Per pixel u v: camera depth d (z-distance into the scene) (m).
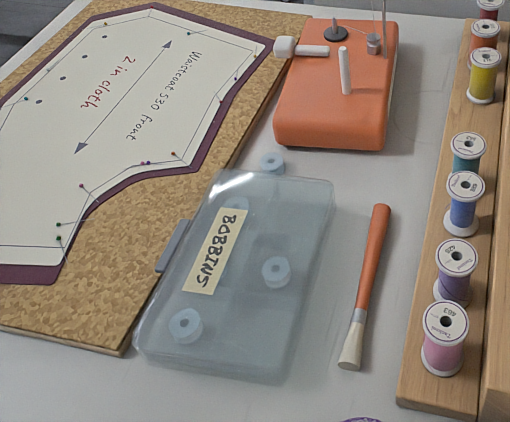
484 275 0.404
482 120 0.514
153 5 0.675
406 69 0.594
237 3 0.696
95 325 0.395
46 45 0.627
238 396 0.369
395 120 0.541
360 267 0.431
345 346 0.378
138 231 0.448
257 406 0.365
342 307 0.409
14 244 0.442
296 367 0.380
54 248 0.438
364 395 0.366
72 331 0.393
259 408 0.364
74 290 0.415
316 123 0.494
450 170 0.474
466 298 0.387
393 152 0.512
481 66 0.498
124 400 0.372
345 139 0.498
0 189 0.482
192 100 0.551
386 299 0.412
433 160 0.504
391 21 0.595
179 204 0.465
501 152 0.454
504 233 0.379
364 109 0.501
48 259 0.431
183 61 0.595
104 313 0.401
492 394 0.315
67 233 0.447
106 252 0.436
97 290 0.414
